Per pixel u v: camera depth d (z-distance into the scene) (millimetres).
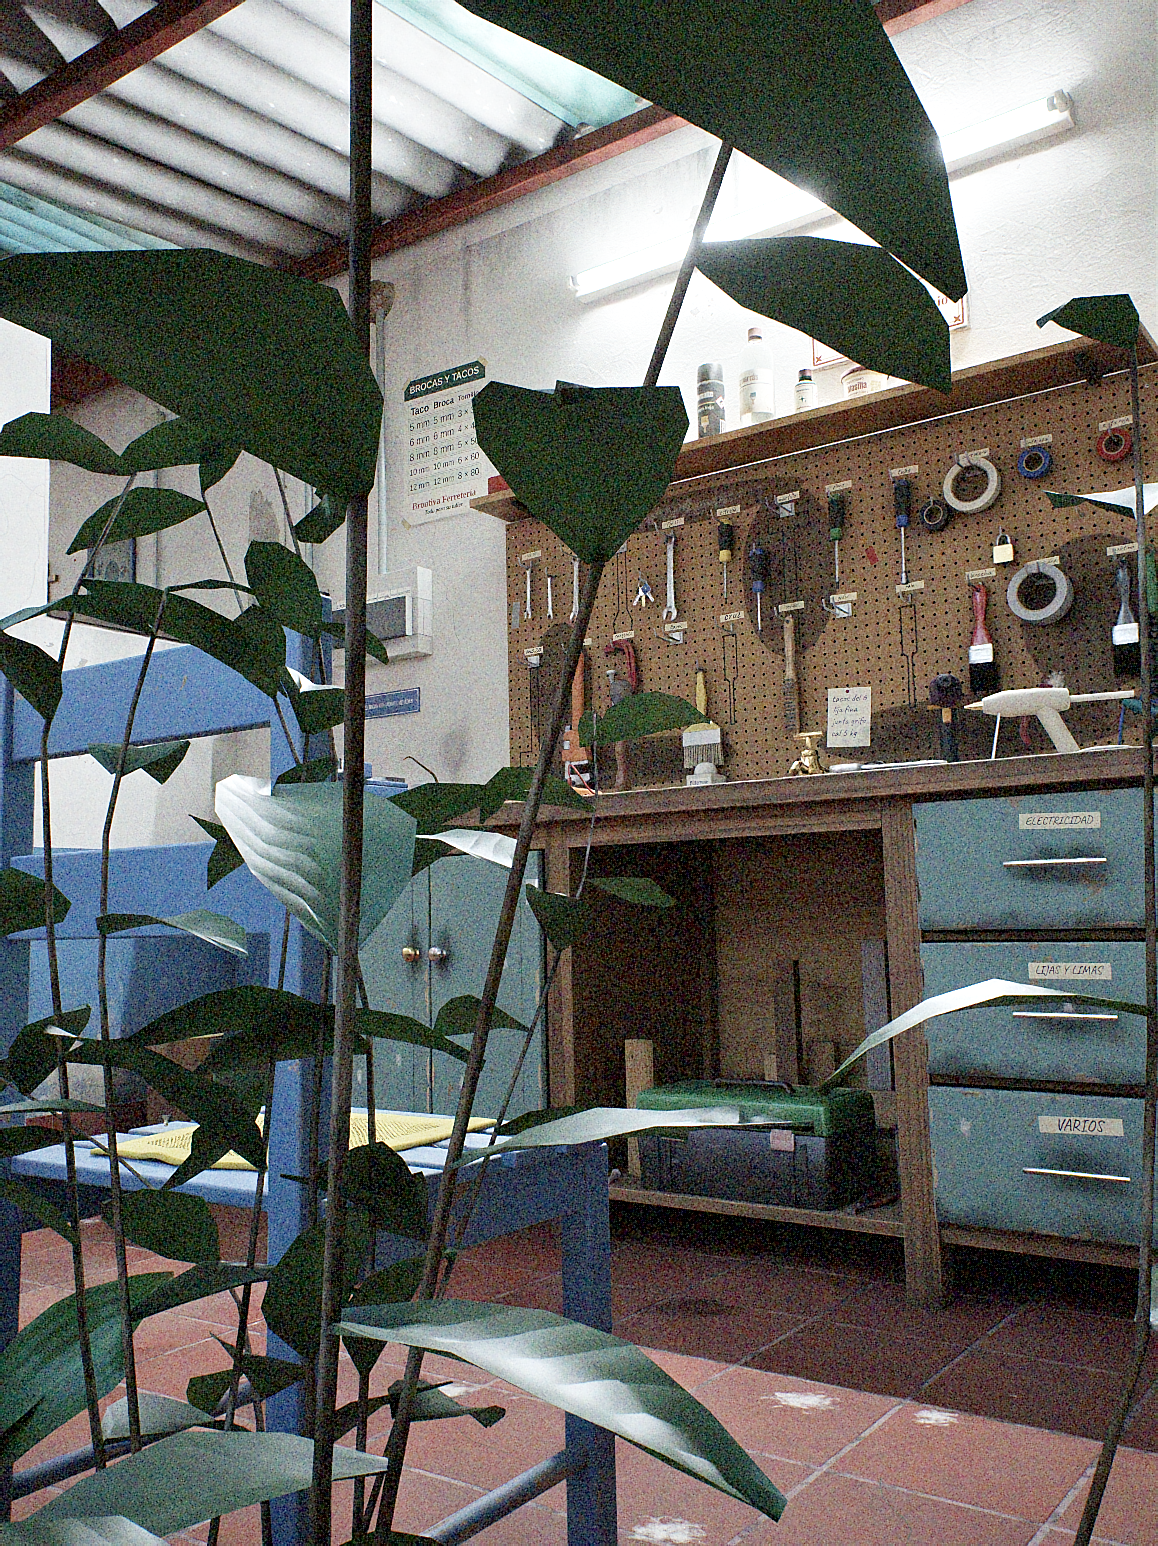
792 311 355
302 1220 875
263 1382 574
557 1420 1679
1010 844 2076
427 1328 242
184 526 4337
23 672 578
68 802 3613
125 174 3410
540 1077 2568
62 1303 747
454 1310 248
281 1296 481
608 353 3384
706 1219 2755
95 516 796
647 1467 1532
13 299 134
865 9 197
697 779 3007
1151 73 2658
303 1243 461
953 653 2769
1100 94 2712
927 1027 2131
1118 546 2594
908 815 2197
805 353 3055
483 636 3555
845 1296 2186
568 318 3469
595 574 313
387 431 3827
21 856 1106
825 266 327
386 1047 2807
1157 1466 1517
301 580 716
